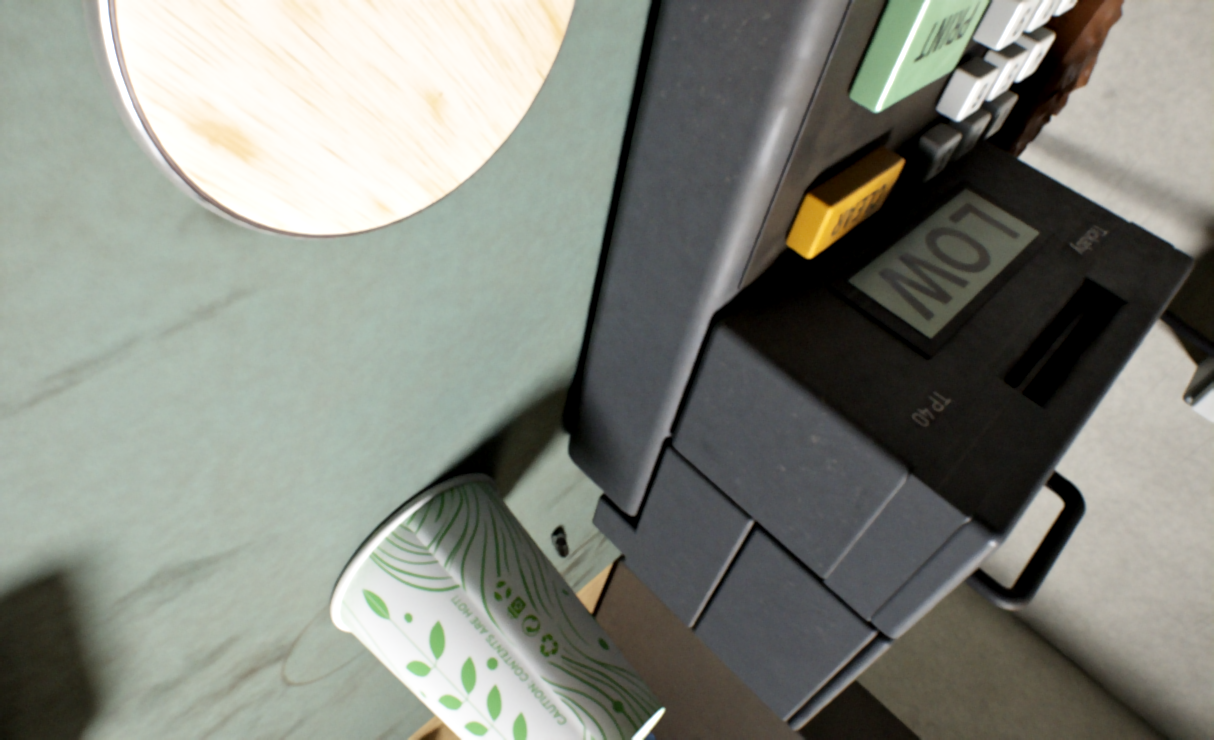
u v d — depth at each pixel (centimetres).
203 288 15.7
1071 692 59.2
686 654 57.5
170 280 15.0
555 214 23.5
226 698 27.0
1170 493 50.6
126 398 16.0
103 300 14.2
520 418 30.6
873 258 26.7
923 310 25.3
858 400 22.4
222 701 26.9
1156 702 57.5
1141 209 45.0
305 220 15.5
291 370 19.1
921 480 20.9
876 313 24.9
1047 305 26.8
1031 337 25.6
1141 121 43.3
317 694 32.6
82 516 17.1
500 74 17.0
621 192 24.3
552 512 40.7
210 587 22.2
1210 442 47.7
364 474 24.6
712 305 23.8
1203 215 43.1
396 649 27.1
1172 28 40.7
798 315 24.4
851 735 52.8
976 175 31.7
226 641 24.7
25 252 12.7
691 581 31.9
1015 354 24.9
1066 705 58.3
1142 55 42.0
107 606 19.5
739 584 29.4
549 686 25.5
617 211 24.9
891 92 19.4
